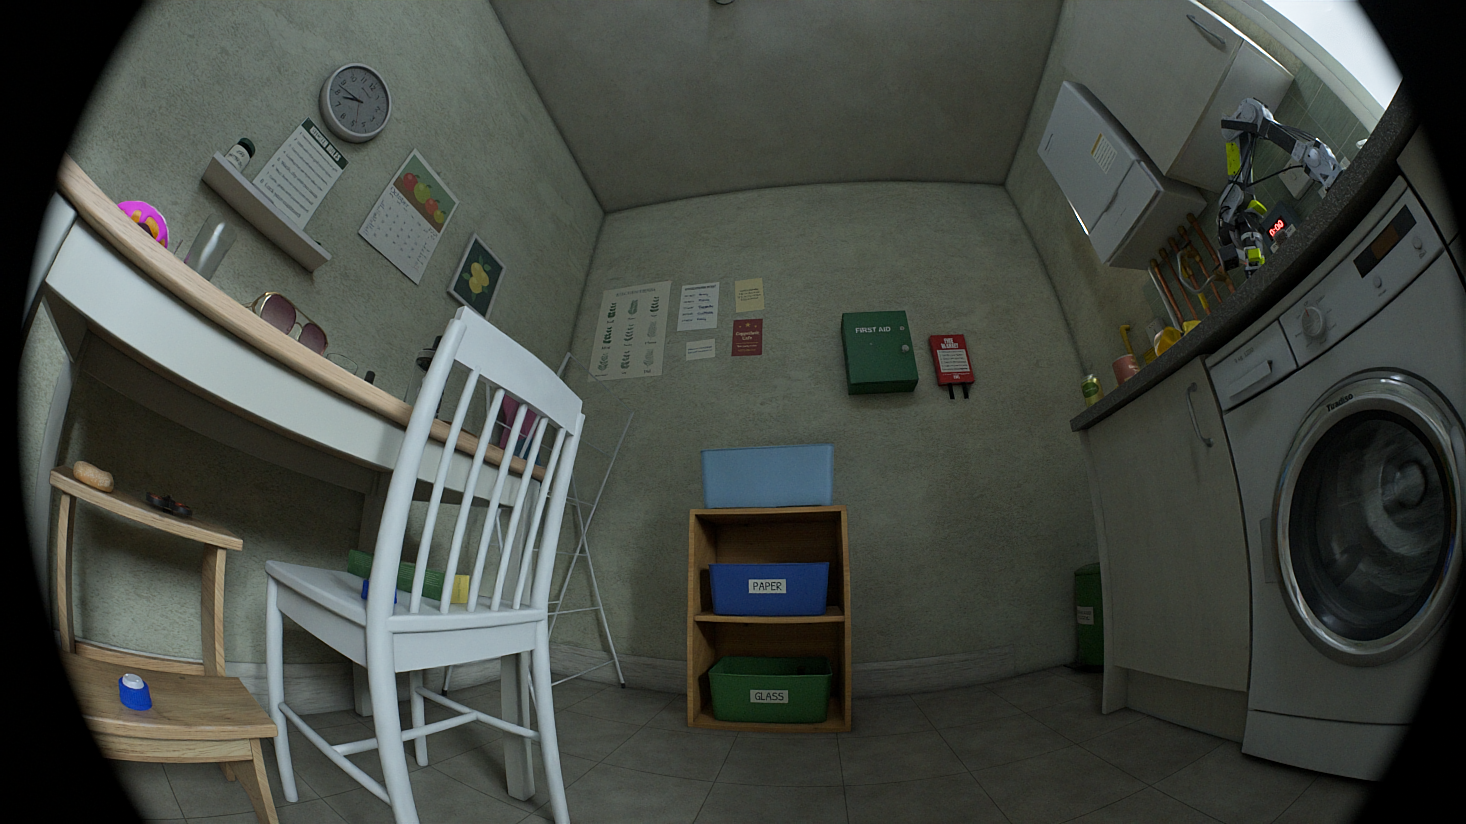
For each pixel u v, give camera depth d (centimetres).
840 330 193.3
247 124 34.4
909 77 159.7
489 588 136.0
